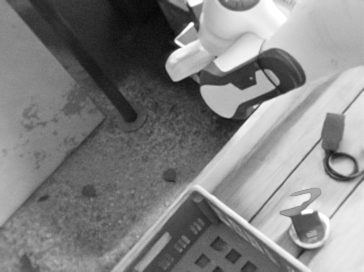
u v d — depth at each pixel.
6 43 1.891
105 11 2.754
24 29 1.912
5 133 2.086
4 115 2.040
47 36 2.785
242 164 1.271
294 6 1.700
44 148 2.267
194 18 0.946
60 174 2.366
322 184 1.192
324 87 1.302
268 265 1.133
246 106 0.806
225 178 1.264
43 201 2.326
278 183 1.223
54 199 2.315
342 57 0.621
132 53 2.568
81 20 2.772
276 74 0.689
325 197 1.177
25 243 2.258
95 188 2.285
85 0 2.833
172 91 2.399
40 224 2.279
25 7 2.941
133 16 2.611
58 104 2.198
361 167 1.185
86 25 2.744
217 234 1.196
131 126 2.364
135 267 1.184
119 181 2.267
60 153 2.347
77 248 2.181
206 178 1.202
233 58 0.832
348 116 1.249
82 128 2.363
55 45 2.741
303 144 1.250
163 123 2.335
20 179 2.262
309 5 0.631
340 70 0.663
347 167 1.194
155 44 2.553
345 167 1.195
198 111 2.312
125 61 2.559
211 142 2.224
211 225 1.209
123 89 2.486
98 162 2.339
